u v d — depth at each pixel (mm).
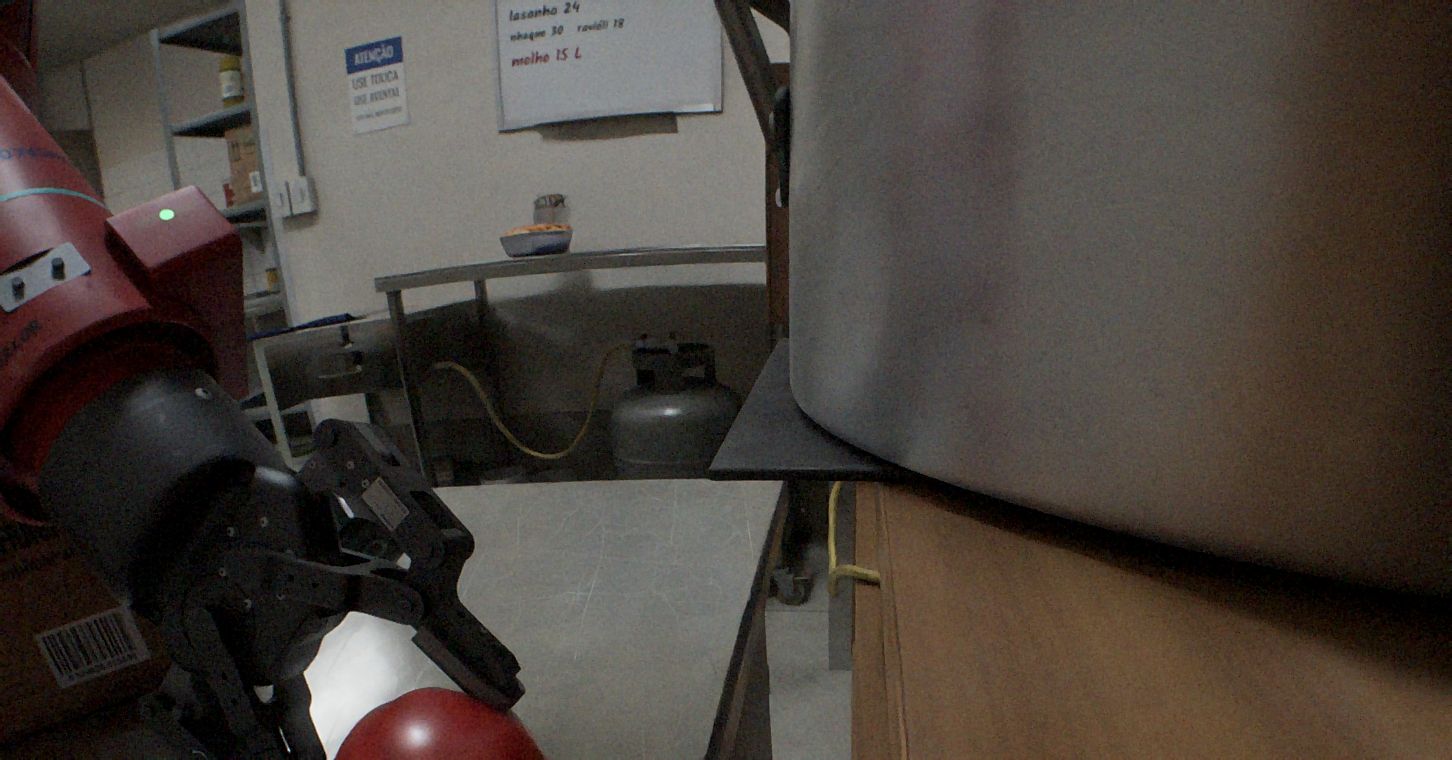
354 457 190
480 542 627
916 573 178
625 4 1583
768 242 591
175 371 176
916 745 122
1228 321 146
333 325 1626
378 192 1838
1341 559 164
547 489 750
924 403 205
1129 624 160
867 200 192
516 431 2322
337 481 191
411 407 1672
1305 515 161
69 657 367
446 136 1765
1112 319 159
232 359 226
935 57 153
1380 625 167
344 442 188
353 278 1986
